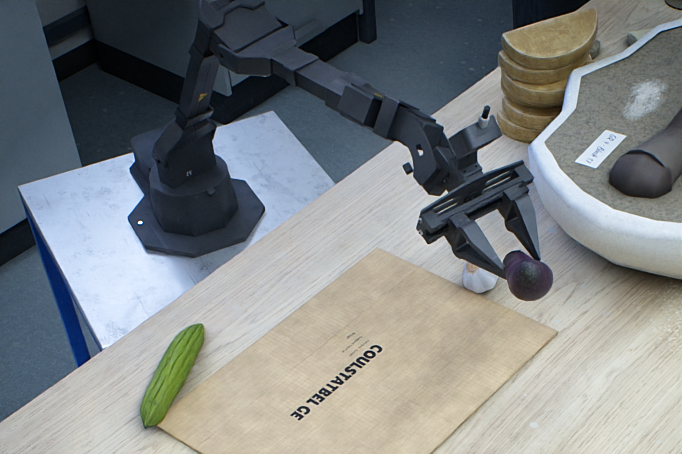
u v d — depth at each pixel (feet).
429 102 11.143
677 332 4.849
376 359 4.794
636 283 5.076
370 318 4.971
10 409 8.522
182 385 4.761
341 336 4.900
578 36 5.466
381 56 11.768
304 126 10.952
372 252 5.282
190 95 5.539
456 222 4.469
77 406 4.704
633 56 5.547
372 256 5.262
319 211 5.540
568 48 5.444
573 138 5.102
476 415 4.572
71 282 5.935
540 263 4.001
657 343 4.809
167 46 10.871
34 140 9.197
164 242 6.083
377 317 4.974
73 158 9.571
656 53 5.554
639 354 4.769
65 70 11.668
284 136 6.776
